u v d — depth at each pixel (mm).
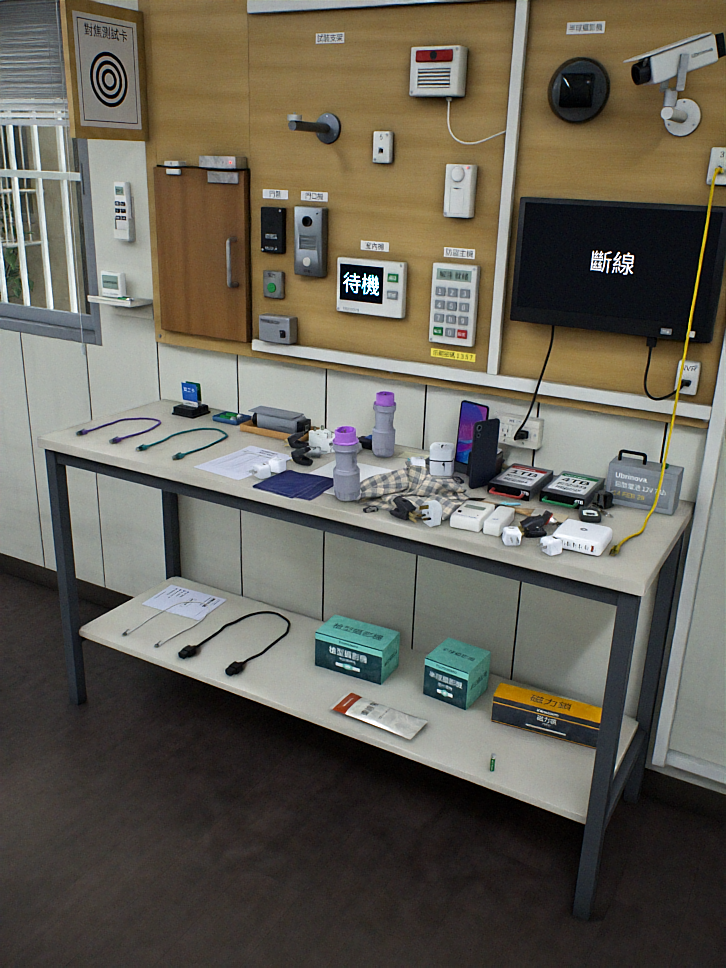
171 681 2740
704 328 1827
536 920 1915
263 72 2221
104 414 2896
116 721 2539
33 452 3126
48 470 2366
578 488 2009
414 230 2144
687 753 2221
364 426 2413
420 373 2228
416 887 1992
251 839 2116
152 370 2736
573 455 2142
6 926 1857
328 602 2657
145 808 2205
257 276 2408
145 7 2336
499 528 1793
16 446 3163
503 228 2017
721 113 1753
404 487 1962
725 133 1759
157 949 1815
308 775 2342
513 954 1830
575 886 2009
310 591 2679
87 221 2698
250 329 2507
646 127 1827
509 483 2028
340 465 1921
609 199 1903
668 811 2253
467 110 1998
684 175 1818
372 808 2230
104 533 3065
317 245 2254
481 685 2282
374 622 2592
